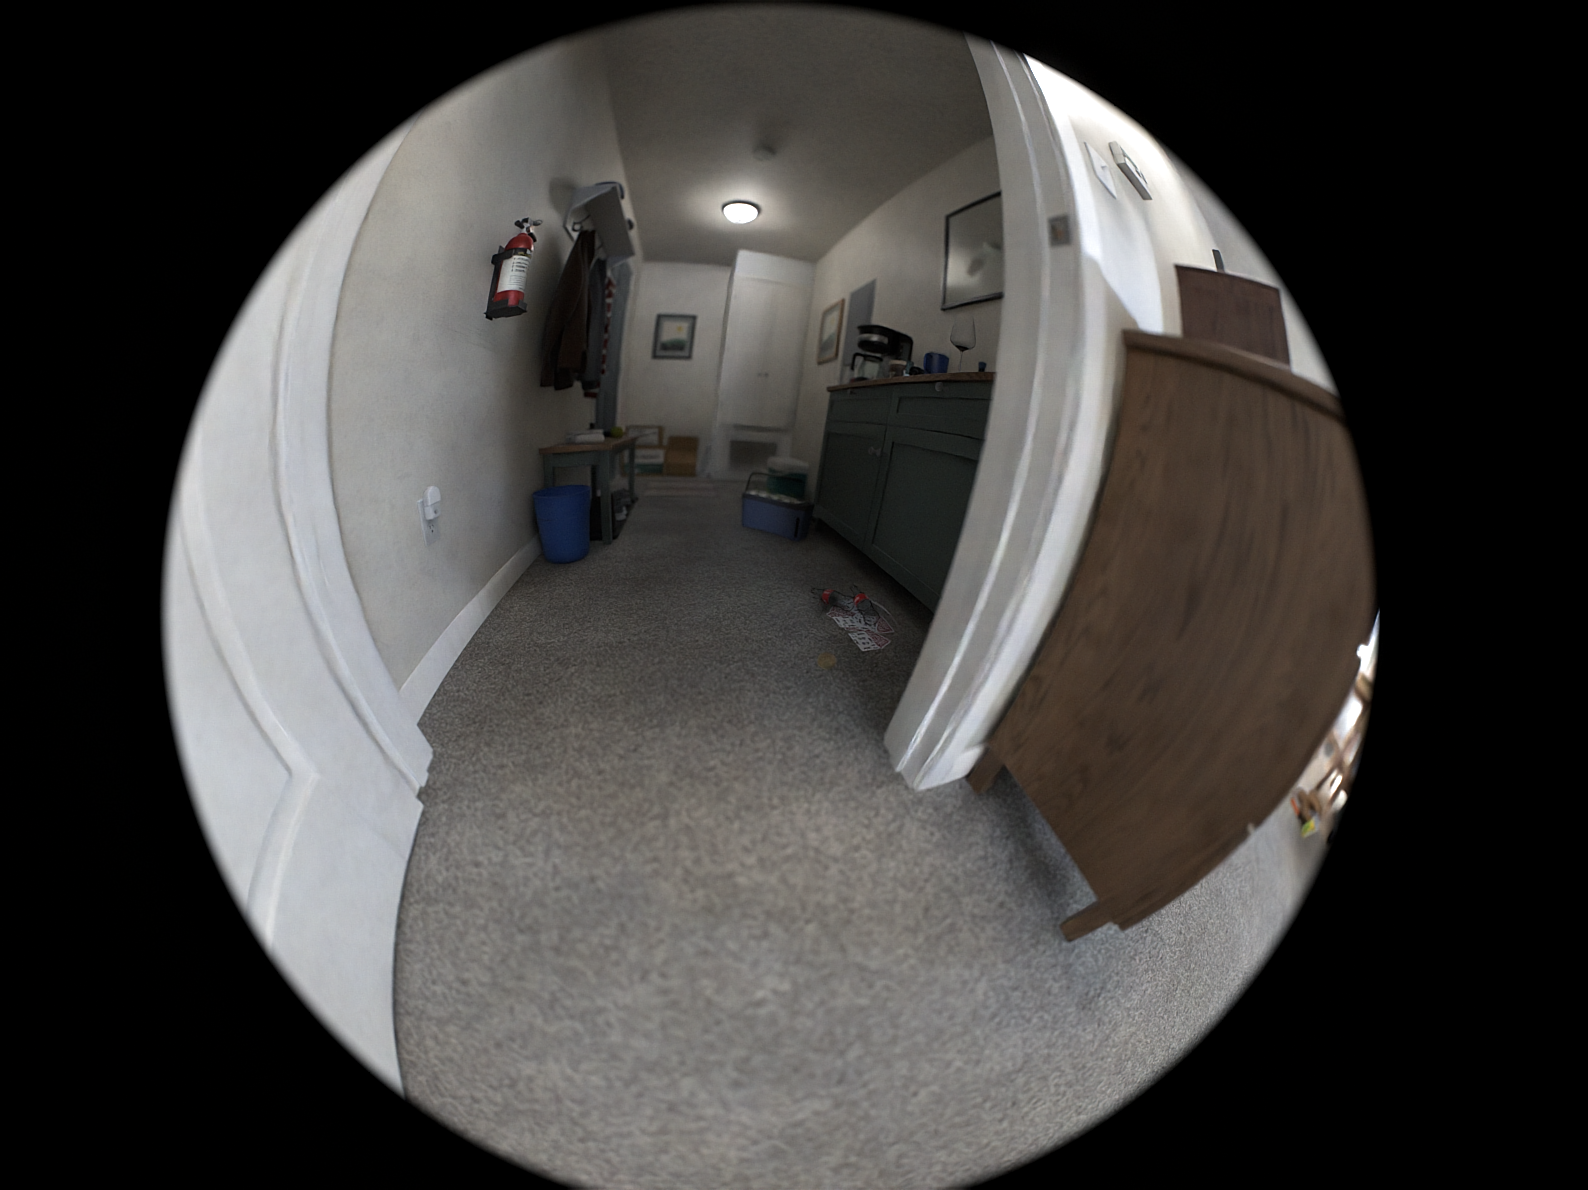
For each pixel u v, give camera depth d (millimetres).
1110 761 292
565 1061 106
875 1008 231
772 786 560
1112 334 207
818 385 2571
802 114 436
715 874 407
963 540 460
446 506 619
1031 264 206
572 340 967
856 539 1460
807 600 1195
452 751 460
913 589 1093
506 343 701
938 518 964
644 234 1730
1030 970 225
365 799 203
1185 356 119
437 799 366
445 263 266
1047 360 259
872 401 1254
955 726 480
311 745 131
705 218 1569
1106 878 233
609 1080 102
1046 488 310
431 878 248
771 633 989
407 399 371
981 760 552
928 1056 148
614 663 787
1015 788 556
